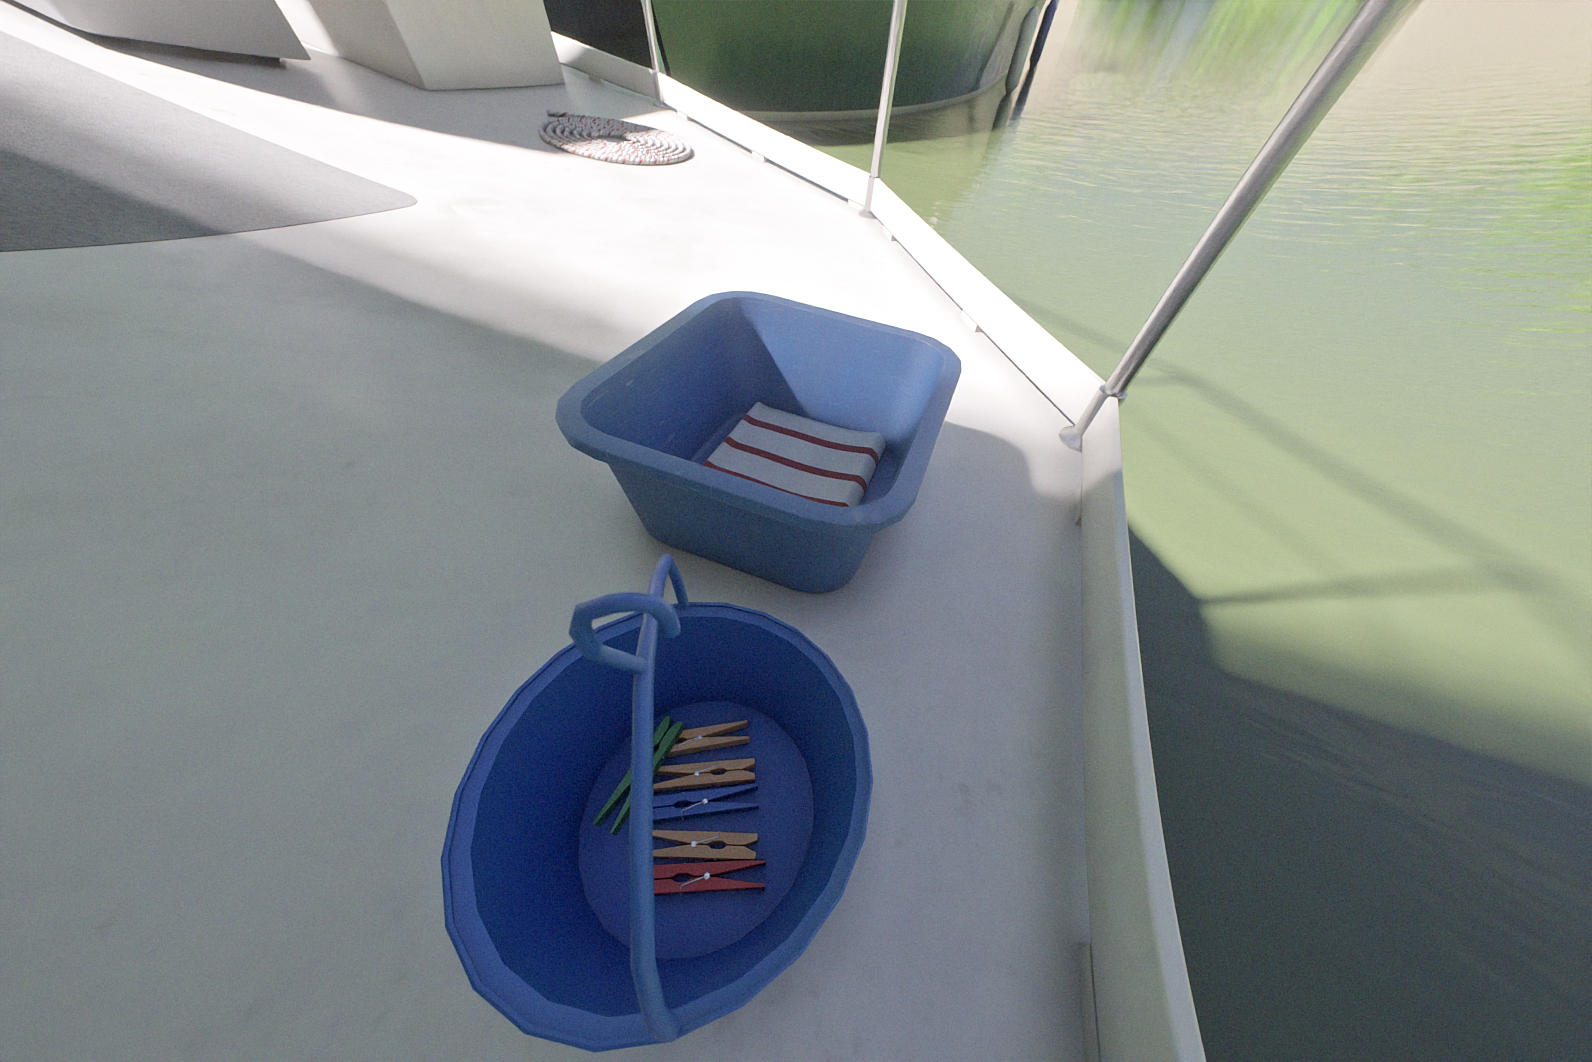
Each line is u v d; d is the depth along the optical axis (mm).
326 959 258
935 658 398
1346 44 386
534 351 647
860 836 216
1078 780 344
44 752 312
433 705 338
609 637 272
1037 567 477
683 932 268
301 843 286
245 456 472
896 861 300
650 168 1246
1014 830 319
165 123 927
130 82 1010
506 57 1515
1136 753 288
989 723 365
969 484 554
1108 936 263
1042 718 372
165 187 785
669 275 854
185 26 1141
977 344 795
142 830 290
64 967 259
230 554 403
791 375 562
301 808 297
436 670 354
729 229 1037
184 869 279
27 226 663
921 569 461
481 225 889
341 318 640
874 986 263
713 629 296
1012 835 317
